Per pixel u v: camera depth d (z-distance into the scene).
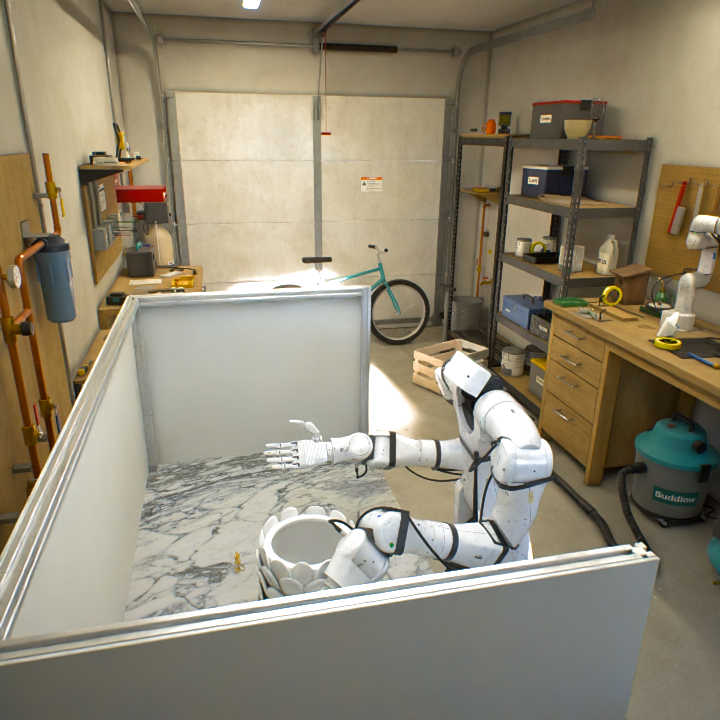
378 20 4.992
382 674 0.725
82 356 2.969
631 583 0.770
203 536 1.796
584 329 3.347
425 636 0.720
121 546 1.530
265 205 5.480
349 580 1.226
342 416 2.295
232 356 2.117
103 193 3.748
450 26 5.227
